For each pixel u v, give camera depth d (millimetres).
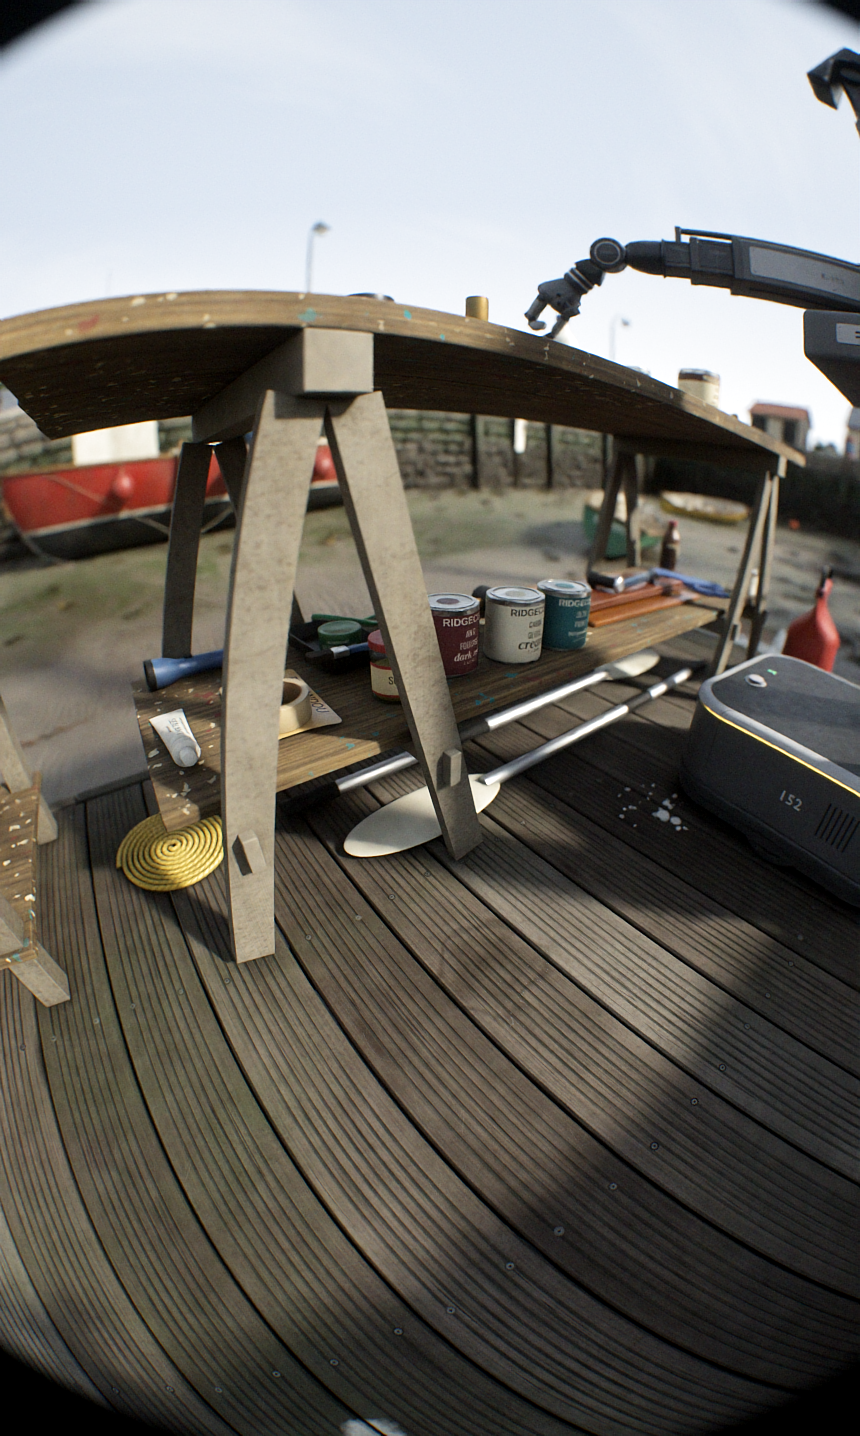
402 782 1016
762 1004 517
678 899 718
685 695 1388
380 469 460
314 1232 280
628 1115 411
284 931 668
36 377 259
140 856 758
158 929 637
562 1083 462
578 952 644
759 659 1004
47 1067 374
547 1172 357
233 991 562
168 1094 403
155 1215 248
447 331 406
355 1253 263
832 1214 198
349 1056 496
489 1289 225
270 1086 444
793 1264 158
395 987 595
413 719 627
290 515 424
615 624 1120
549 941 665
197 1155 339
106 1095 373
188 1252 217
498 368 535
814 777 644
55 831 777
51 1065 379
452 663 827
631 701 1278
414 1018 552
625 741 1164
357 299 340
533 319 738
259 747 498
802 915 647
